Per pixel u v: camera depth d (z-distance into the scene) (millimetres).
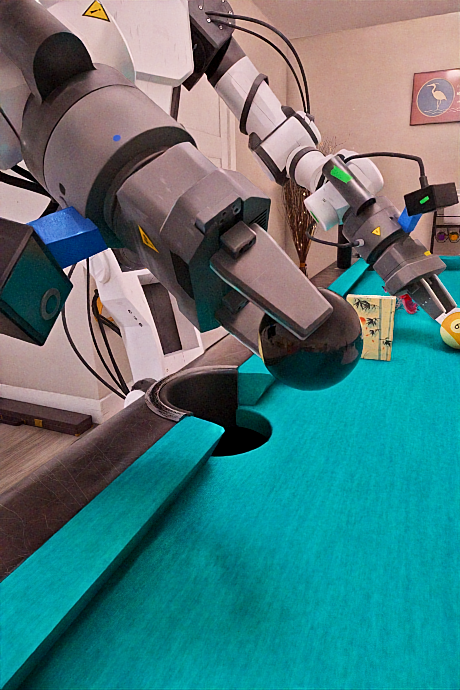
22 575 238
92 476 324
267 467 401
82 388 2120
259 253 225
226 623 254
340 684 220
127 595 274
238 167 3358
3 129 288
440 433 450
